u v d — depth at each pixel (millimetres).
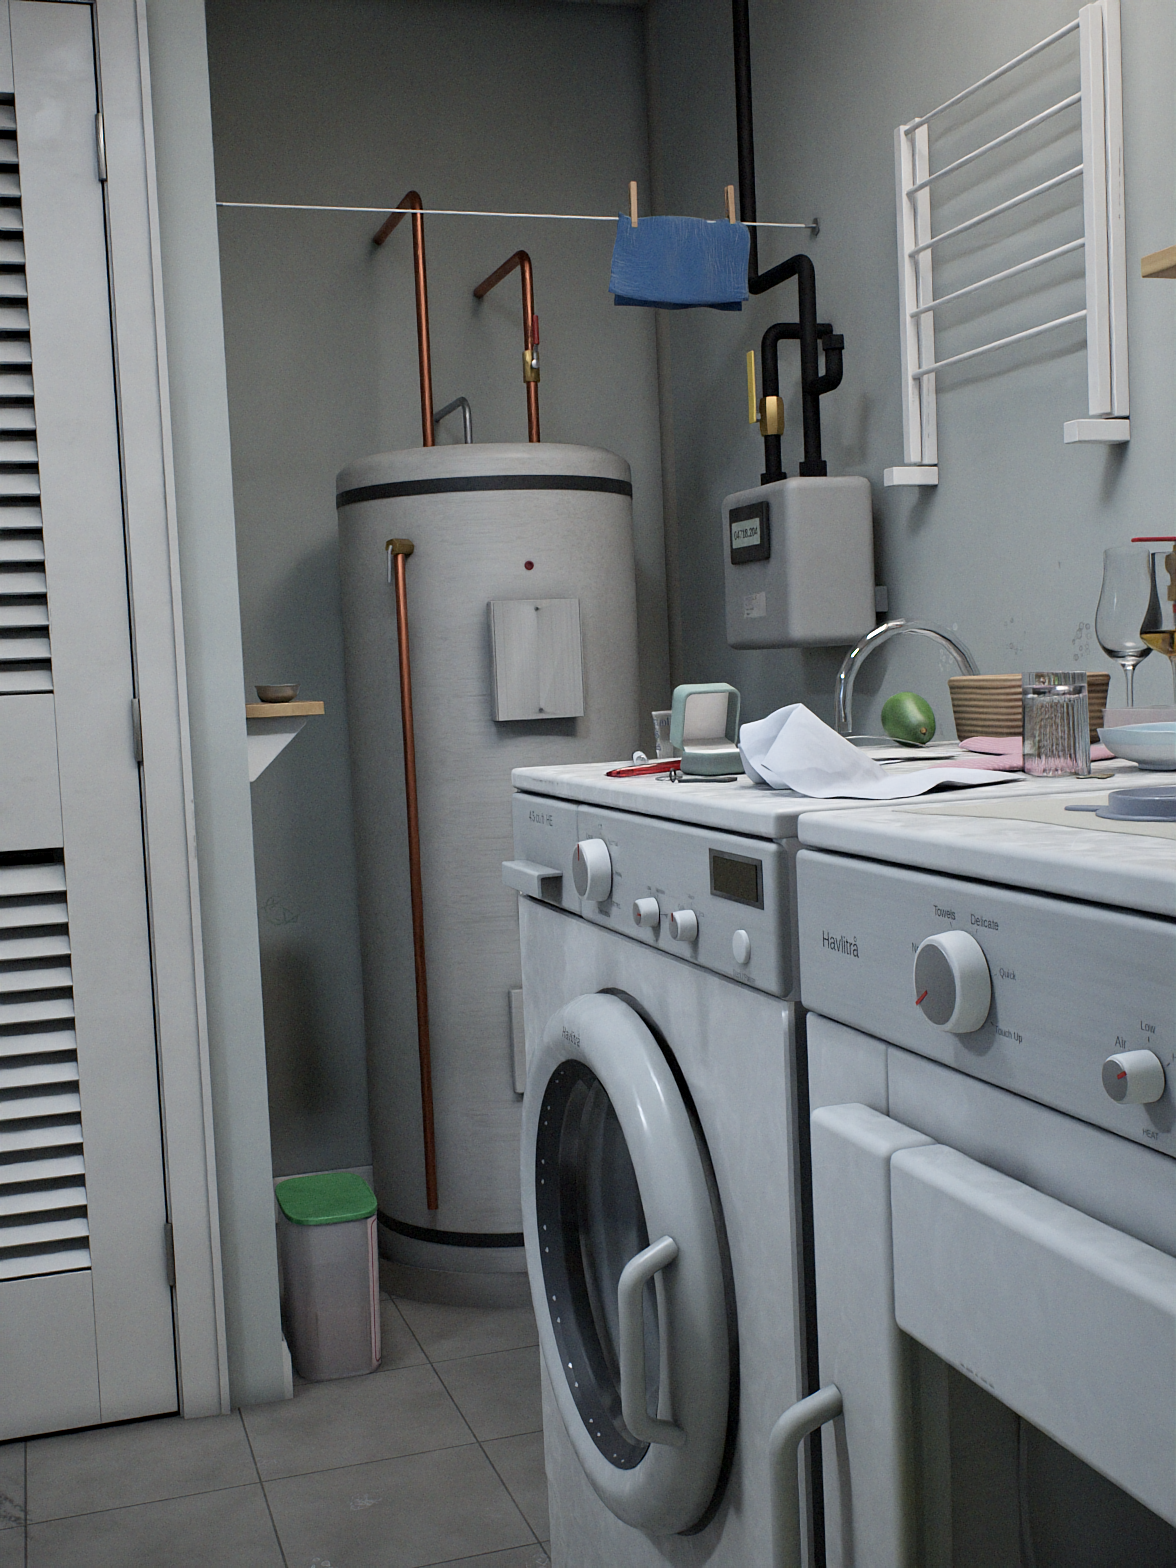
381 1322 2930
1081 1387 809
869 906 1068
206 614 2538
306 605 3458
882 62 2660
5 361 2438
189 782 2526
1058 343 2265
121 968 2527
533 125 3549
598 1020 1494
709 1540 1423
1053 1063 884
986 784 1338
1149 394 2092
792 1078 1217
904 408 2578
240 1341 2609
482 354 3541
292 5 3390
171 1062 2545
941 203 2522
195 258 2508
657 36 3537
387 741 3028
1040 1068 896
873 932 1065
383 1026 3106
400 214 3247
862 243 2759
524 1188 1723
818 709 3019
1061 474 2278
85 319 2466
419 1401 2605
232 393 3393
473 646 2950
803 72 2918
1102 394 2121
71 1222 2538
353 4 3426
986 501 2457
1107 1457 793
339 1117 3532
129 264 2469
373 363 3474
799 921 1168
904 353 2568
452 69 3492
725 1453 1400
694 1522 1423
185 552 2525
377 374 3478
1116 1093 799
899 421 2681
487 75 3514
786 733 1340
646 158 3626
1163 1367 748
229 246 3377
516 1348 2792
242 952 2580
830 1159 1055
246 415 3403
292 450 3434
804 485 2656
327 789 3490
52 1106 2515
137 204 2467
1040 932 887
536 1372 2693
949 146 2491
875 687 2812
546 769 1800
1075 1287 809
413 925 2981
